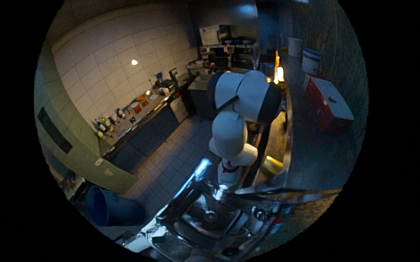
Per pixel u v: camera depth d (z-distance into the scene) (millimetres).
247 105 210
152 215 704
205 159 738
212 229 345
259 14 2339
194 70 2763
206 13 2078
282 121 513
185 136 1966
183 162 1514
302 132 152
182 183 1204
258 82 210
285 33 1423
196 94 1717
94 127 1093
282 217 143
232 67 1974
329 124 96
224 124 239
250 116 218
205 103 1775
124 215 392
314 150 105
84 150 553
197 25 2448
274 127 502
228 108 251
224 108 261
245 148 391
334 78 190
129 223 346
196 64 2573
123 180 1003
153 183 1205
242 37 2036
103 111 1246
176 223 354
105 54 1088
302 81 295
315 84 175
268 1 1783
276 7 1802
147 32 1604
